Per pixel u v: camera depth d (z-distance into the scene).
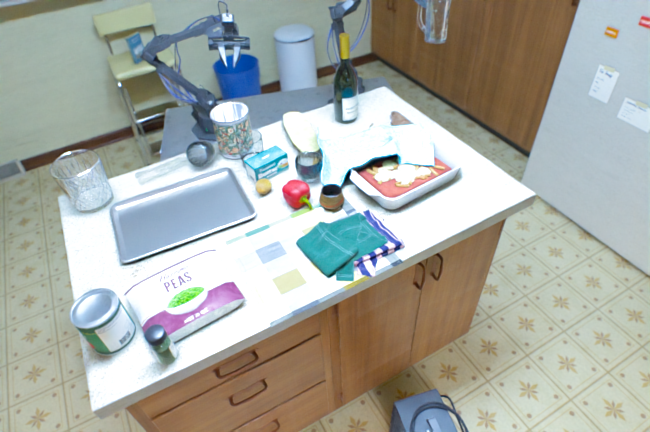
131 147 3.227
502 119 2.842
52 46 2.733
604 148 2.074
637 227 2.071
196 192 1.394
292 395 1.401
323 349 1.338
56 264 2.439
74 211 1.364
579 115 2.126
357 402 1.802
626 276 2.167
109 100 3.101
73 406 1.850
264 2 3.219
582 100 2.082
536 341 1.948
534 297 2.113
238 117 1.524
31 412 1.839
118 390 0.938
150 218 1.319
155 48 1.642
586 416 1.705
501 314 2.057
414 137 1.438
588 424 1.683
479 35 2.756
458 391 1.810
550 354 1.900
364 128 1.601
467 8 2.750
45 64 2.773
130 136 3.311
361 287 1.130
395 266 1.150
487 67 2.789
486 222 1.252
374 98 1.750
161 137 3.299
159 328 0.923
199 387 1.116
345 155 1.480
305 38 3.159
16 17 2.553
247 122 1.449
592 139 2.112
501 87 2.749
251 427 1.398
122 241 1.254
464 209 1.274
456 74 3.062
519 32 2.480
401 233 1.221
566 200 2.386
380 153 1.351
